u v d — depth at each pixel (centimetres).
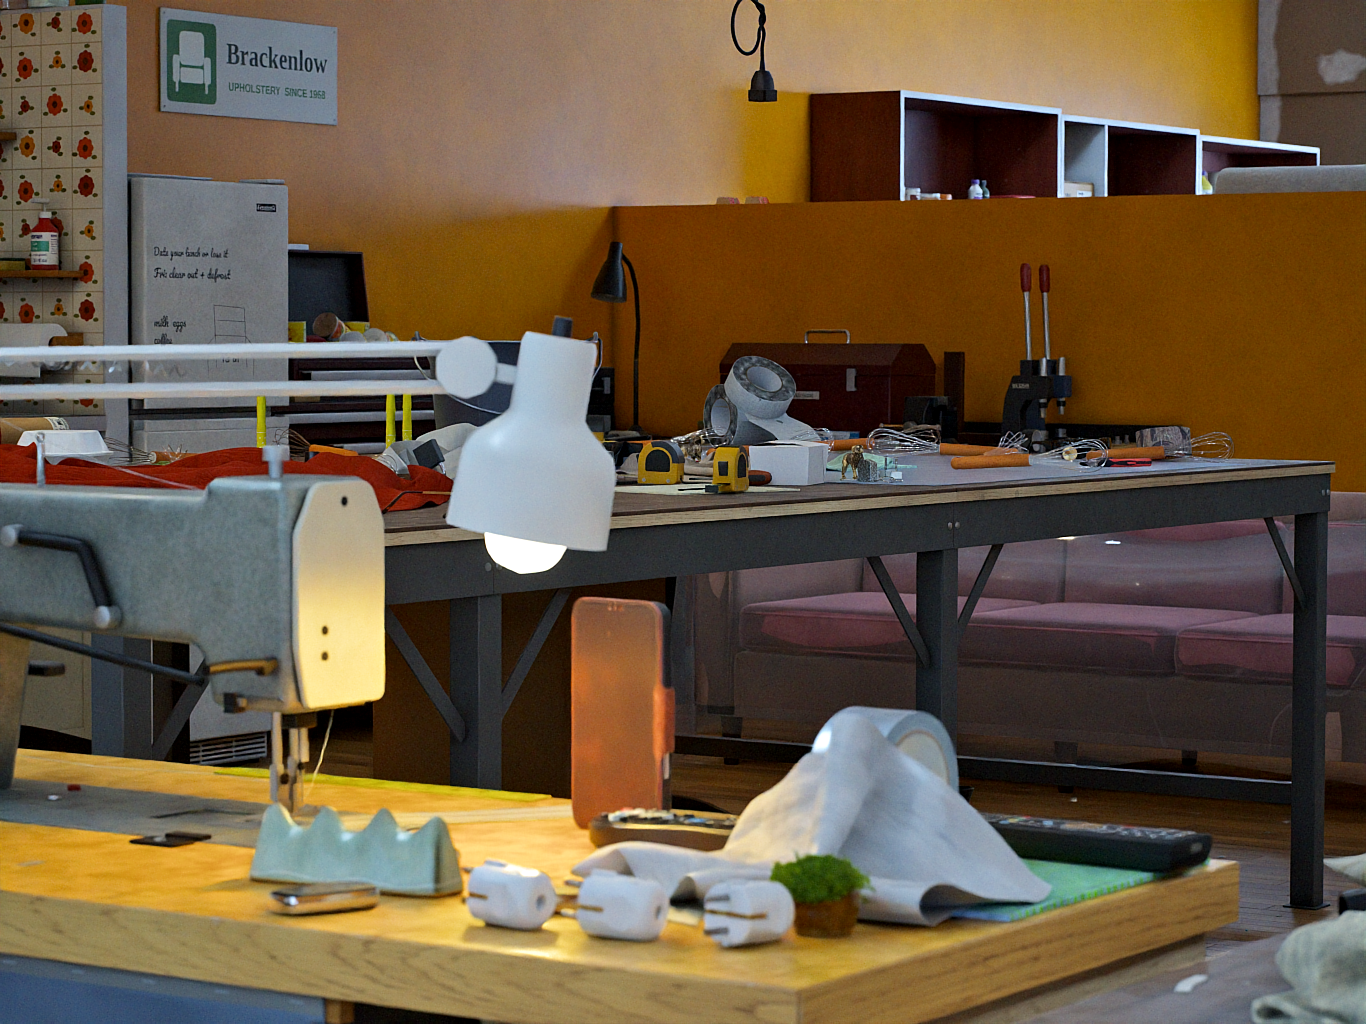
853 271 1087.9
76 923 221.0
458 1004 204.5
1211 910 234.7
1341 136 1525.0
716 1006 194.5
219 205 881.1
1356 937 190.7
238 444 889.9
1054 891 222.5
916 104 1259.1
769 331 1105.7
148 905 218.8
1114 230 1038.0
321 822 226.6
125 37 855.3
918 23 1295.8
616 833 240.7
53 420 618.8
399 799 268.8
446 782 690.2
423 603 691.3
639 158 1148.5
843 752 220.4
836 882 206.7
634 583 694.2
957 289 1067.9
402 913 216.1
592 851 242.2
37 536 257.0
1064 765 717.1
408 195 1048.6
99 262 852.7
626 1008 197.9
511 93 1089.5
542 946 204.7
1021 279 1014.6
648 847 223.4
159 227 863.0
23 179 865.5
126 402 859.5
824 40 1241.6
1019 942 212.3
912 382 1047.1
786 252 1101.1
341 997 209.3
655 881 221.6
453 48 1064.5
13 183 867.4
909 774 222.8
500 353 605.4
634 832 240.0
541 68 1102.1
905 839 220.1
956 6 1318.9
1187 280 1025.6
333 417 940.5
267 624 246.7
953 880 219.0
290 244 996.3
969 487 565.0
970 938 207.9
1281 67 1535.9
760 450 568.7
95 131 851.7
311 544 246.2
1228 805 837.4
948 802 221.1
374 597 252.2
